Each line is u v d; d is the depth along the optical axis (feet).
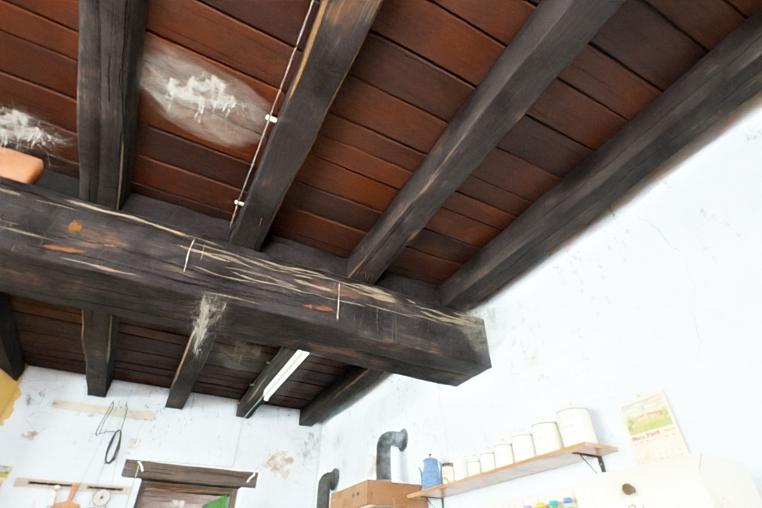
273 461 14.743
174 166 6.909
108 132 5.651
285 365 11.381
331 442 14.910
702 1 4.960
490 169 6.944
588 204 6.691
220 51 5.409
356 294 8.044
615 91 5.855
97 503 11.865
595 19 4.555
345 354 8.209
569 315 7.317
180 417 14.124
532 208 7.526
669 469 3.943
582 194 6.607
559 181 7.134
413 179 6.928
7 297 9.882
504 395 8.141
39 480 11.626
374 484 8.869
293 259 8.068
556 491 6.544
